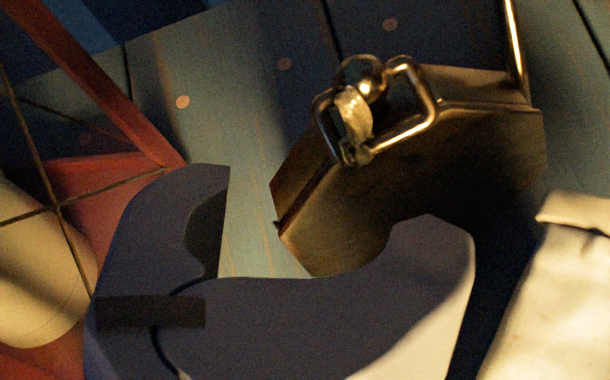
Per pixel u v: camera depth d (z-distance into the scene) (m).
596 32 0.483
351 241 0.409
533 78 0.481
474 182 0.401
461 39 0.506
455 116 0.347
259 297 0.198
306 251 0.401
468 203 0.418
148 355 0.174
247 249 0.487
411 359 0.198
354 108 0.293
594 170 0.448
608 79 0.468
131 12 0.774
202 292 0.196
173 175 0.256
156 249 0.209
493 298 0.435
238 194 0.504
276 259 0.479
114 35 0.796
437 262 0.228
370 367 0.182
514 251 0.442
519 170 0.407
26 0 0.359
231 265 0.486
